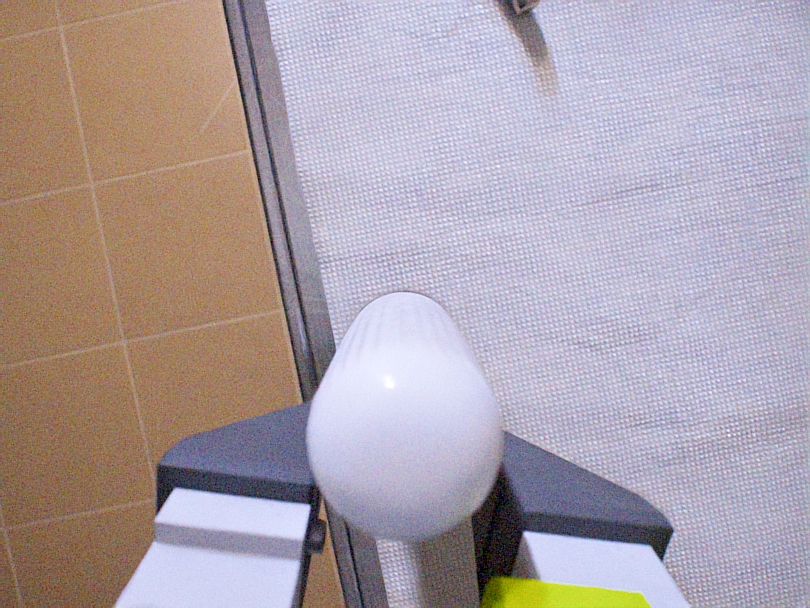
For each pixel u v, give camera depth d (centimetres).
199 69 104.7
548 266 21.7
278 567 7.7
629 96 21.6
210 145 104.9
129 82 104.8
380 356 6.4
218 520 7.9
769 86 21.4
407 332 7.7
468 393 6.1
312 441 6.3
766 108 21.4
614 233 21.7
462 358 7.2
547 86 21.6
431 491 5.8
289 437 10.4
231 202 105.0
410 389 5.9
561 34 21.6
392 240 21.7
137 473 105.8
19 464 105.9
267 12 21.7
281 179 21.9
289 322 22.0
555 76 21.6
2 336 105.6
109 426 105.7
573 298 21.6
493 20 21.6
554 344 21.7
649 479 21.8
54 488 105.9
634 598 6.9
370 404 5.9
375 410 5.8
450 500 5.8
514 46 21.5
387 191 21.6
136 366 105.6
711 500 21.8
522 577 8.4
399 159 21.6
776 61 21.5
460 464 5.8
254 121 21.9
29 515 106.0
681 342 21.7
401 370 6.1
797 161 21.5
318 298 22.0
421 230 21.7
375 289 21.9
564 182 21.6
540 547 8.4
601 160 21.6
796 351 21.7
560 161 21.6
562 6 21.6
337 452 5.9
